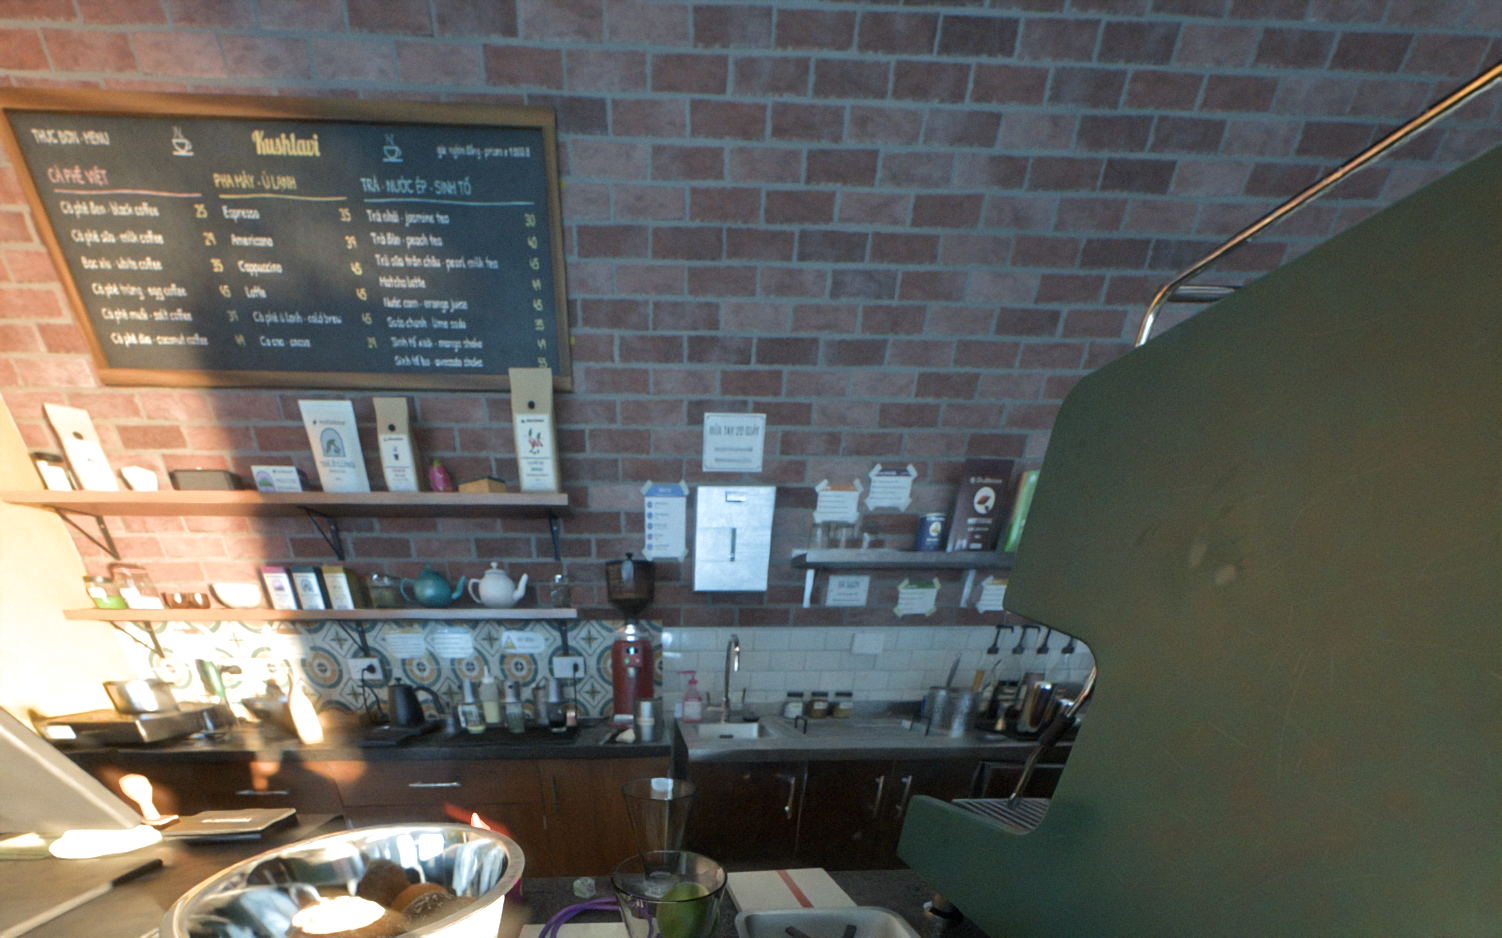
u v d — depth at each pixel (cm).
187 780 163.1
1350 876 22.5
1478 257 18.7
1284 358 24.3
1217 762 27.6
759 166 140.6
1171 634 29.8
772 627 198.7
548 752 161.2
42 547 167.0
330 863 49.6
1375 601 21.5
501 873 47.7
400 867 52.9
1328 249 22.7
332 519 175.0
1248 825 26.2
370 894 52.2
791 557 187.2
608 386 161.8
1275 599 24.9
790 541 184.7
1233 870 26.9
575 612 174.0
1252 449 25.7
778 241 147.9
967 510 171.8
